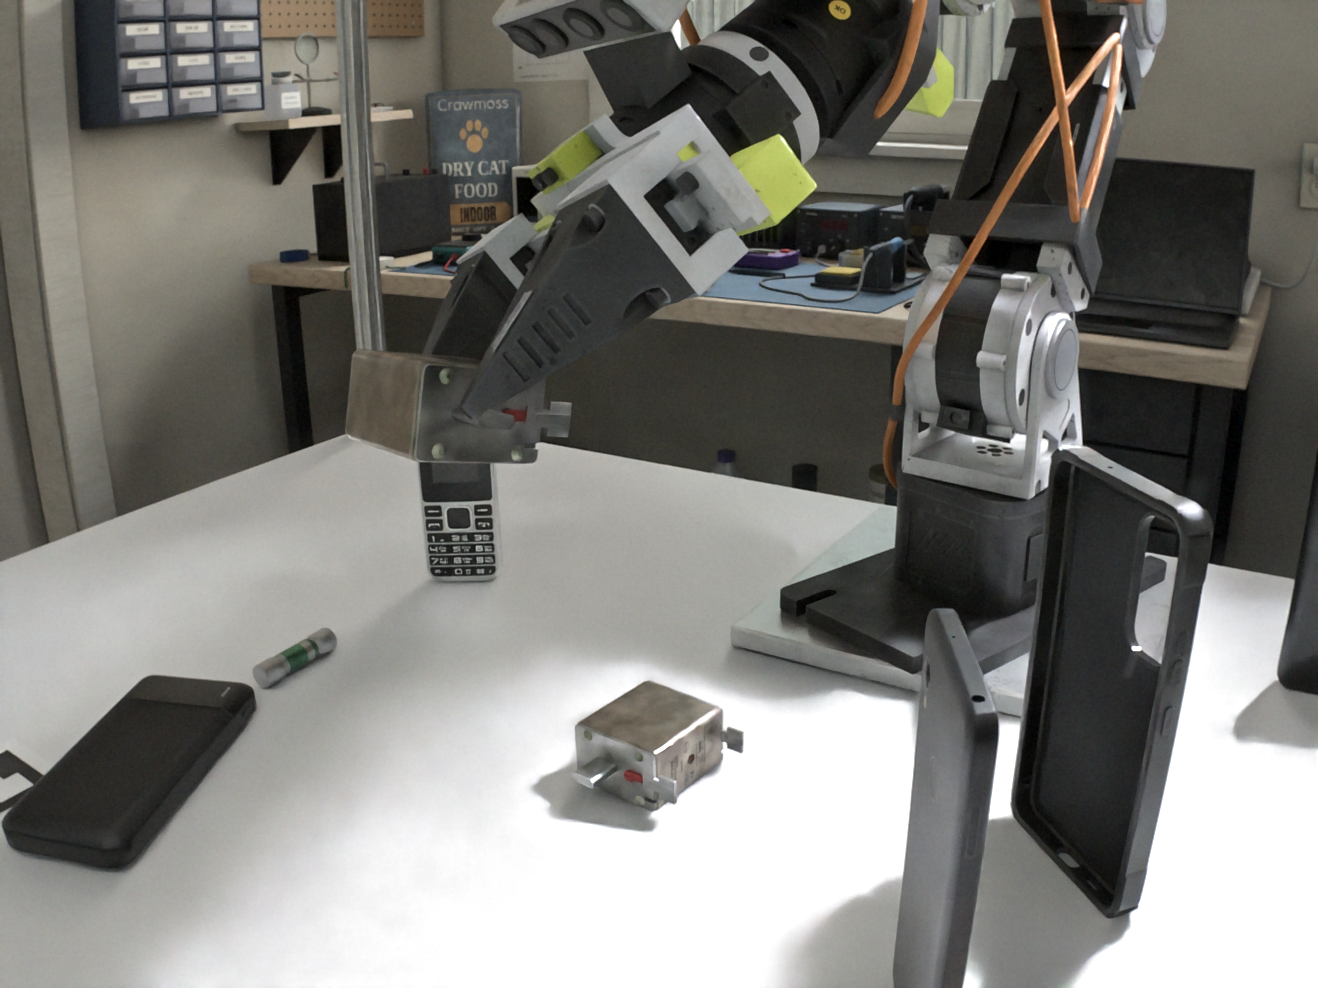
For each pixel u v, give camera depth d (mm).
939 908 298
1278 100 1786
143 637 630
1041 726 457
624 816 476
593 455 958
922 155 2104
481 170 2436
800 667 601
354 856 446
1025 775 464
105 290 1980
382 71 2495
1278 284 1847
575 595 689
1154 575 652
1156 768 376
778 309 1623
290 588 698
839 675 592
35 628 636
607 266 304
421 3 2527
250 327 2305
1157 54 1870
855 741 530
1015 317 548
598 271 304
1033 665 445
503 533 785
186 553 751
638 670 600
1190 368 1355
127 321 2036
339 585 703
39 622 644
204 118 2102
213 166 2145
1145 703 388
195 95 1919
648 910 418
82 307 1924
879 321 1551
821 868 441
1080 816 432
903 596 627
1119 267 1623
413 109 2606
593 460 945
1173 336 1397
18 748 509
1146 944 386
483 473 684
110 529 793
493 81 2596
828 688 579
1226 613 646
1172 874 424
